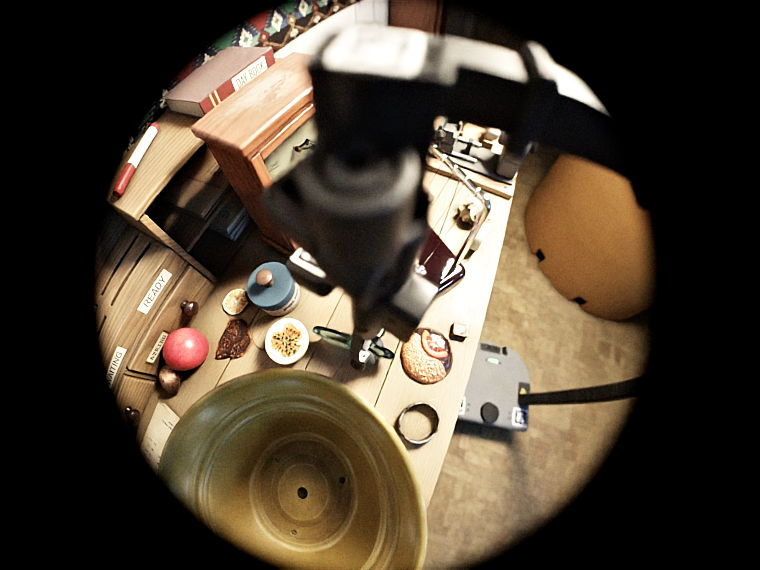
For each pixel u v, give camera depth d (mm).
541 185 1332
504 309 1241
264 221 409
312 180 85
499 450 996
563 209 1090
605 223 894
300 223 138
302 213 126
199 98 310
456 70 107
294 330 399
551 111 108
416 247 139
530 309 1241
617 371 1108
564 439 1001
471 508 911
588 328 1199
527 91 104
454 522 891
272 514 324
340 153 89
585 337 1181
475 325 441
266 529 308
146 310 337
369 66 75
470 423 1042
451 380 405
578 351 1155
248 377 281
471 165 560
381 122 89
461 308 453
